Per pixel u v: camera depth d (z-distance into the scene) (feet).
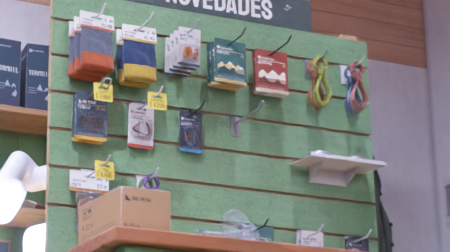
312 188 12.133
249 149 11.988
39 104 16.621
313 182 12.149
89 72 11.307
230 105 12.042
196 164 11.729
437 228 19.175
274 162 12.053
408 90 19.684
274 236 11.832
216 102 11.993
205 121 11.891
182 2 12.180
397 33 19.909
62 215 11.088
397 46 19.839
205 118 11.900
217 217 11.660
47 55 16.850
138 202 9.926
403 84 19.679
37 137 17.050
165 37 12.027
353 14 19.686
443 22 19.724
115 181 11.370
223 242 9.898
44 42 17.540
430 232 19.106
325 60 12.338
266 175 11.980
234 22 12.318
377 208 18.294
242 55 12.006
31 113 16.242
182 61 11.619
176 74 11.862
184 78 11.933
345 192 12.262
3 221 14.541
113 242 9.625
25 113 16.219
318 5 19.480
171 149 11.674
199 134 11.757
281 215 11.922
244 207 11.796
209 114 11.977
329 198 12.224
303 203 12.049
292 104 12.311
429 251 19.005
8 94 16.477
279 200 11.959
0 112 16.187
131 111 11.549
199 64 11.683
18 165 14.974
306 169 12.167
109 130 11.487
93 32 11.319
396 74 19.681
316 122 12.358
